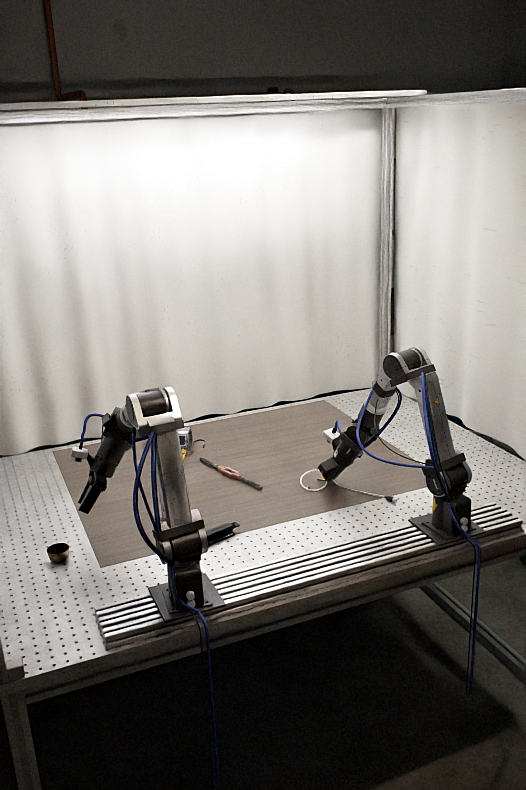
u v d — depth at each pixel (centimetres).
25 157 216.4
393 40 322.0
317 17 306.1
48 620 158.7
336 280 268.5
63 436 245.7
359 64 319.2
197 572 151.9
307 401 273.9
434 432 171.2
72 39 273.1
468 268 234.8
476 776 220.9
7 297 226.3
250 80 303.0
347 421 254.4
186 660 273.5
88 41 275.3
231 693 256.9
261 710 249.0
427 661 267.9
